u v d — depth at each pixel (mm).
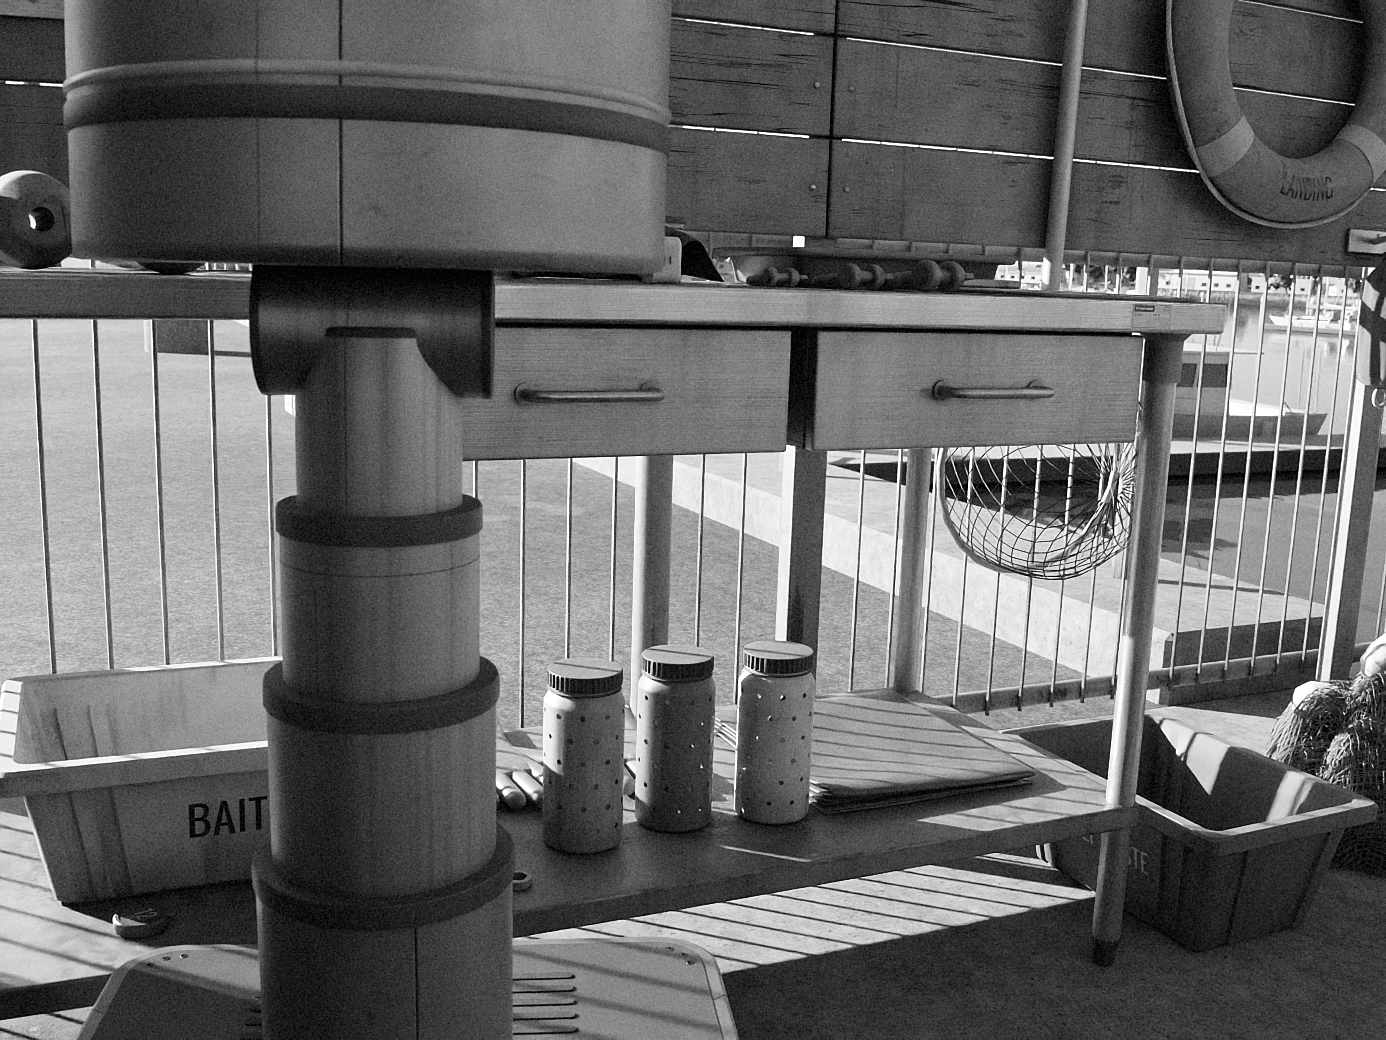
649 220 776
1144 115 2316
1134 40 2281
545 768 1576
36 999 1240
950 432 1539
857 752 1899
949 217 2194
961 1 2131
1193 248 2415
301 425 818
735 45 1990
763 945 1852
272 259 661
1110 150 2300
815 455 2192
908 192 2155
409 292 798
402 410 803
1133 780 1762
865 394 1484
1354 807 1863
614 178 733
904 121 2127
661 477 2174
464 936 854
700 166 2002
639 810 1656
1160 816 1826
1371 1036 1648
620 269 751
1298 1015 1696
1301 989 1761
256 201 656
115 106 675
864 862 1604
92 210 706
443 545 823
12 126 1625
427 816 834
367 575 805
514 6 668
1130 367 1629
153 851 1408
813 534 2218
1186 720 2866
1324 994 1749
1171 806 2187
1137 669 1731
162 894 1431
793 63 2033
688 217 2009
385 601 810
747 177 2036
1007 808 1749
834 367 1462
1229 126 2268
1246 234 2461
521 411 1328
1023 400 1572
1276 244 2495
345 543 799
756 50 2005
